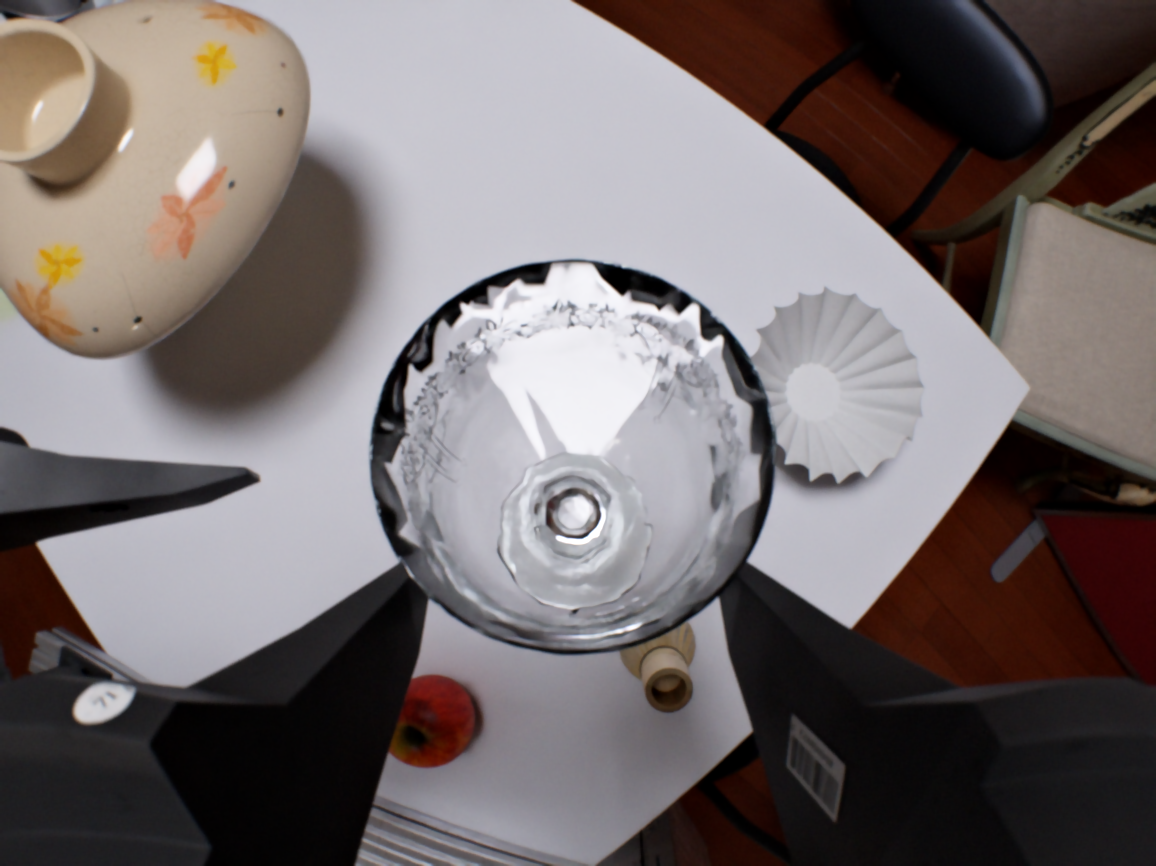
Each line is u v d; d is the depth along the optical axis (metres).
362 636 0.090
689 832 0.986
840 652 0.080
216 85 0.271
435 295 0.473
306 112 0.307
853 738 0.069
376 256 0.480
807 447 0.410
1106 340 0.656
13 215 0.270
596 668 0.441
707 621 0.438
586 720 0.438
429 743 0.385
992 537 1.078
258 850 0.058
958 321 0.440
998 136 0.515
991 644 1.059
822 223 0.455
